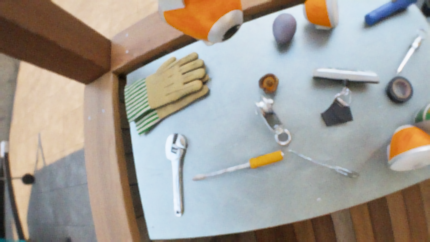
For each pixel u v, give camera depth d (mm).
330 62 373
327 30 386
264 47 423
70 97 2147
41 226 1979
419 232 891
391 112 318
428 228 874
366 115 334
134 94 468
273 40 420
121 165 474
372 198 302
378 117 325
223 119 420
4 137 2681
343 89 341
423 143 220
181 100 443
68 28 400
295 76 391
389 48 337
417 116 285
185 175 421
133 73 528
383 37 345
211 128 424
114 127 491
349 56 363
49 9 344
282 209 350
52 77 2440
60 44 371
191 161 423
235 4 166
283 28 362
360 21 366
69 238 1740
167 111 452
